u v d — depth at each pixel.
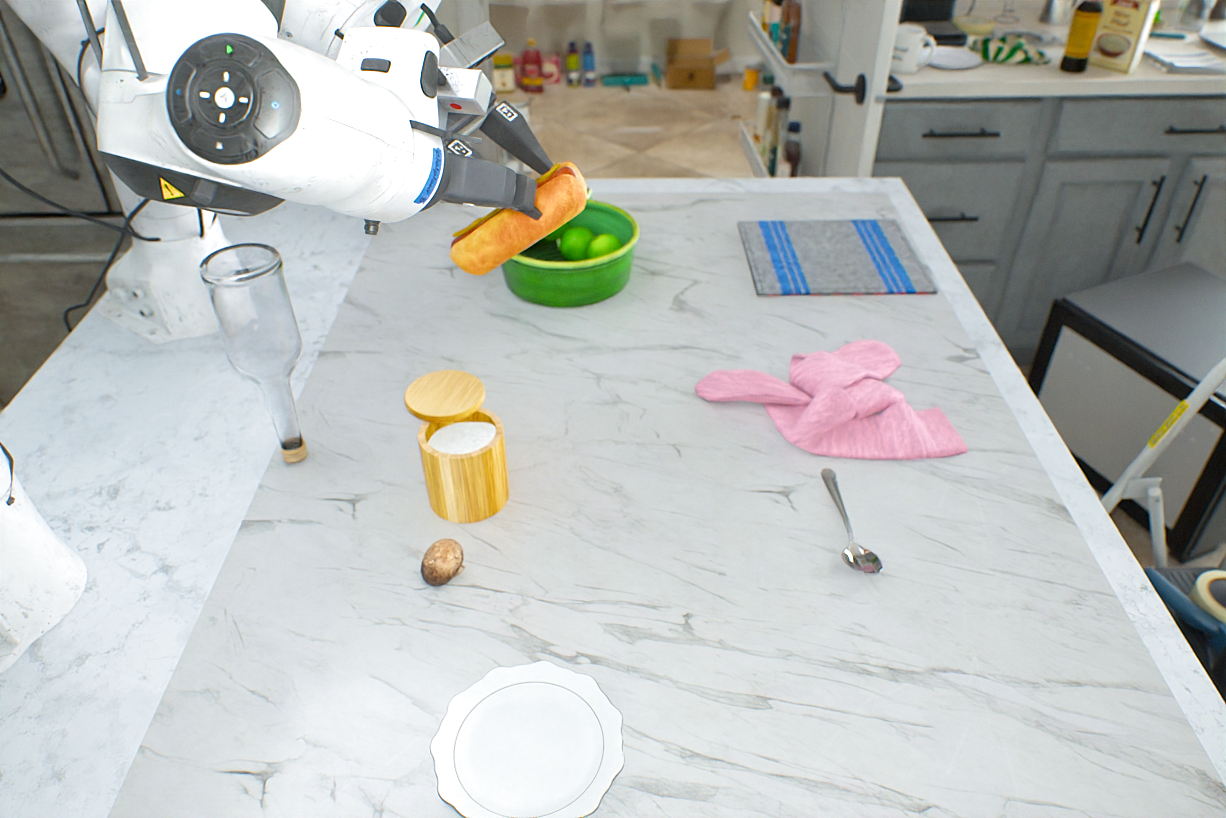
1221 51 2.337
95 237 2.082
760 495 1.009
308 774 0.744
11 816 0.717
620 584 0.906
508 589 0.901
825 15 2.181
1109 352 2.178
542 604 0.886
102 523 0.976
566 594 0.896
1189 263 2.437
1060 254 2.455
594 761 0.745
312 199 0.545
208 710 0.792
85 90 1.037
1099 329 2.188
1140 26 2.125
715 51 5.029
